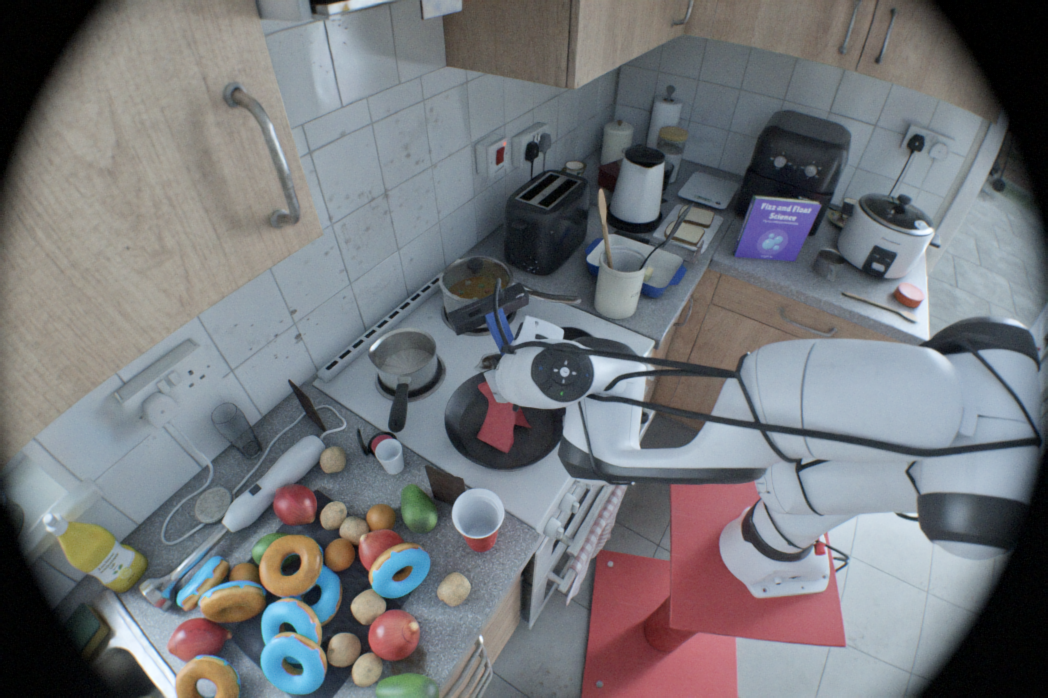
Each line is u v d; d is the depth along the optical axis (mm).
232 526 756
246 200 428
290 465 827
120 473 717
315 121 788
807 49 1118
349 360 1061
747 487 993
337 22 736
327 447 911
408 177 1043
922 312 1190
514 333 1139
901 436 323
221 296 445
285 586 659
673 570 875
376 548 702
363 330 1124
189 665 573
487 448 901
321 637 643
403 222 1090
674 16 1157
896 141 1355
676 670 1357
